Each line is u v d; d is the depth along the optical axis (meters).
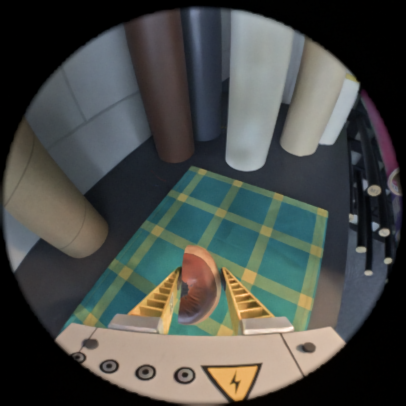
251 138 0.306
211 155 0.409
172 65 0.248
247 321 0.092
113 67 0.304
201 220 0.301
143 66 0.243
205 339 0.075
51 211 0.189
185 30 0.260
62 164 0.295
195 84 0.335
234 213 0.306
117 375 0.052
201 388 0.051
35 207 0.171
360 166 0.918
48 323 0.207
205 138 0.437
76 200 0.223
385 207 0.580
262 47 0.194
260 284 0.233
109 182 0.375
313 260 0.247
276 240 0.271
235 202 0.320
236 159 0.354
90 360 0.057
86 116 0.301
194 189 0.346
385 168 0.362
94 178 0.369
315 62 0.247
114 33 0.264
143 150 0.438
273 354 0.065
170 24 0.204
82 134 0.308
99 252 0.276
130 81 0.352
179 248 0.272
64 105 0.257
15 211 0.160
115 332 0.076
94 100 0.301
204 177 0.364
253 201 0.319
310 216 0.293
